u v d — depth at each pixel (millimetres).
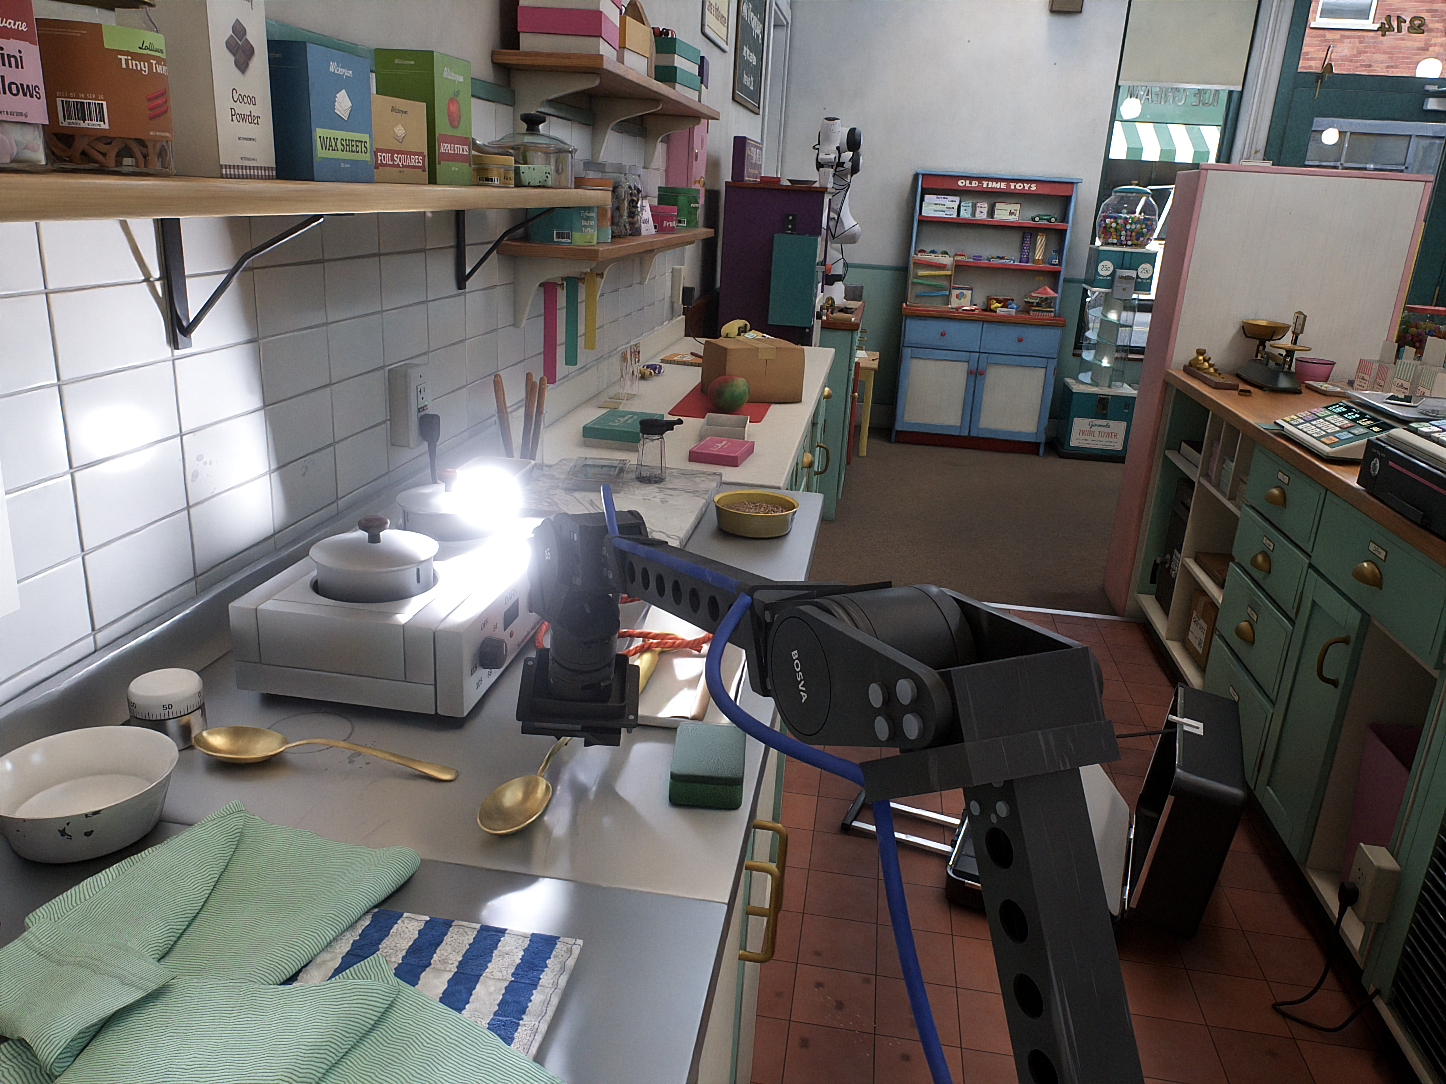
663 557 610
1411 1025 1789
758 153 4234
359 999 649
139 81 746
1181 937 2070
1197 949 2158
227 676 1113
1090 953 390
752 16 4737
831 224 5065
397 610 1040
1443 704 1769
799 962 2055
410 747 997
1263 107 6003
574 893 807
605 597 896
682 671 1177
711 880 832
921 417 6365
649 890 817
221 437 1164
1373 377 3059
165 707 949
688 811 922
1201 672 3182
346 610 1032
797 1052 1840
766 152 6306
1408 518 1915
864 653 427
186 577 1128
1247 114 6032
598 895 807
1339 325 3500
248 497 1227
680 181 3272
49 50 715
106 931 713
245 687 1056
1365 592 2066
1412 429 2026
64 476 942
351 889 759
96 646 1005
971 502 5279
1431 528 1822
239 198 780
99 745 890
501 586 1116
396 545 1094
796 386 2713
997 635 469
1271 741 2446
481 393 1924
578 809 915
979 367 6220
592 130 2451
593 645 869
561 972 720
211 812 880
